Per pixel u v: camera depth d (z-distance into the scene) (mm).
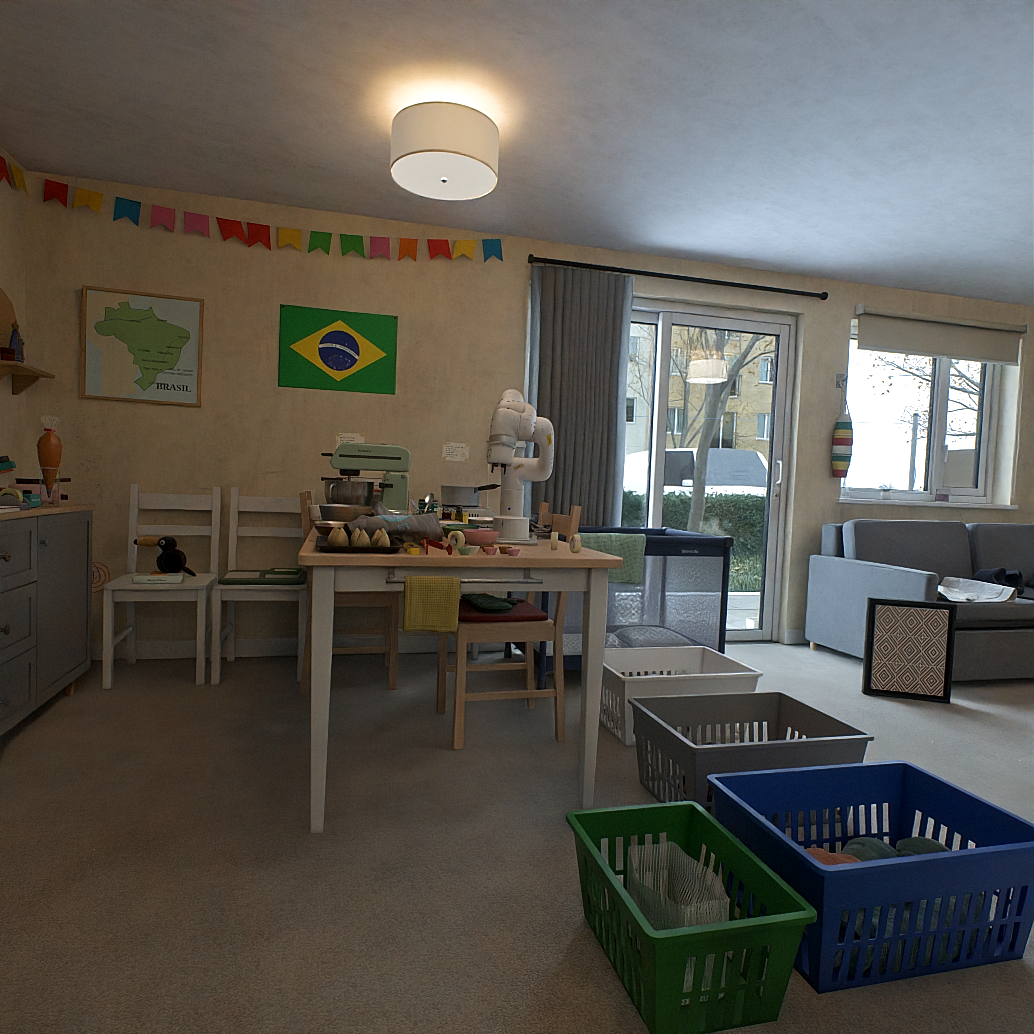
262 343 3397
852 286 4231
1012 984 1311
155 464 3307
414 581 1699
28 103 2532
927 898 1292
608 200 3179
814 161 2734
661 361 4019
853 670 3672
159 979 1237
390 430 3577
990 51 2028
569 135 2607
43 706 2626
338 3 1934
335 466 2683
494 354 3693
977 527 4142
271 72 2277
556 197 3169
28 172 3107
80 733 2372
